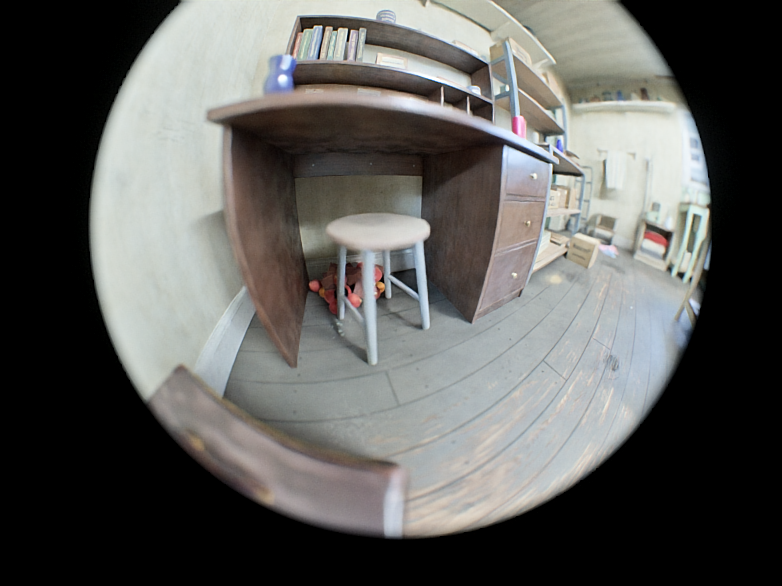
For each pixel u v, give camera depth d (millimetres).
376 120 346
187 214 263
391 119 341
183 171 231
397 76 647
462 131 396
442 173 790
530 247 653
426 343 554
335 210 872
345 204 884
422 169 952
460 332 596
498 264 574
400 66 619
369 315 421
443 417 274
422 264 535
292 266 626
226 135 199
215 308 333
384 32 553
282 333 382
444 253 829
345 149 707
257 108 188
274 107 204
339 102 240
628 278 592
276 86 251
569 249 1105
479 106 893
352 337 569
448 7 662
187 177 252
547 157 494
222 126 189
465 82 917
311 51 443
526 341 484
